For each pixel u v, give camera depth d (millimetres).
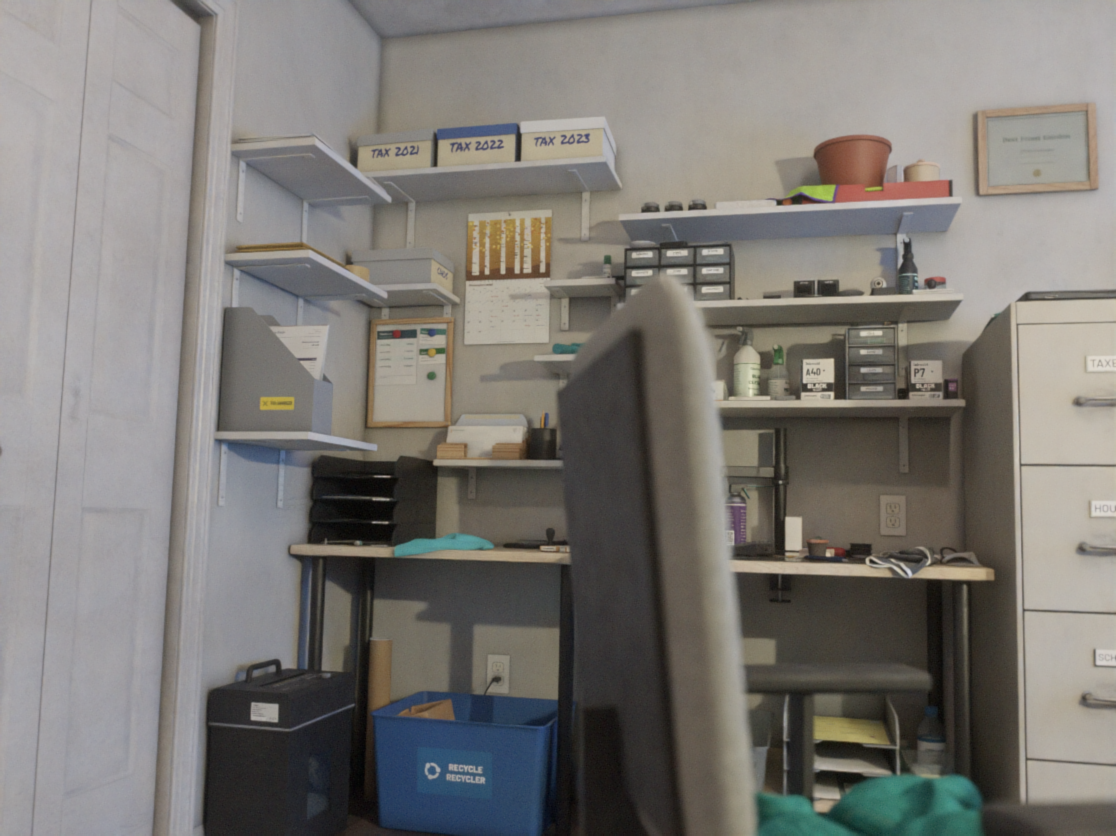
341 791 2564
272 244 2411
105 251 2076
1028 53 2843
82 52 1999
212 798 2332
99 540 2051
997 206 2822
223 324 2438
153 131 2220
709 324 2972
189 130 2351
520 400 3108
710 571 599
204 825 2346
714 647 596
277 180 2664
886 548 2803
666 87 3095
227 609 2453
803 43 3004
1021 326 2130
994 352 2317
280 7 2703
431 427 3171
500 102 3225
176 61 2306
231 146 2453
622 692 747
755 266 2972
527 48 3221
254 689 2348
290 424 2360
